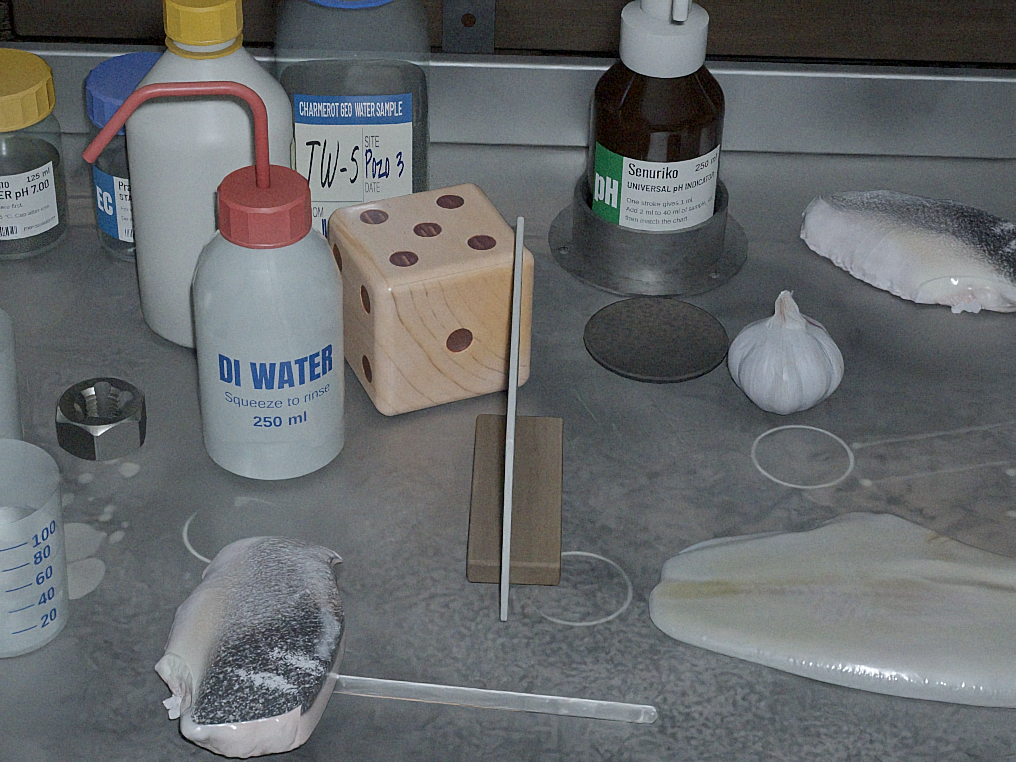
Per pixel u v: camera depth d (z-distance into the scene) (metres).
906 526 0.908
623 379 1.004
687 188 1.044
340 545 0.905
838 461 0.960
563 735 0.821
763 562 0.890
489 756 0.811
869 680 0.841
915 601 0.868
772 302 1.058
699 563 0.891
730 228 1.106
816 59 2.681
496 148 1.169
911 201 1.093
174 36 0.941
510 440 0.808
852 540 0.899
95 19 2.491
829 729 0.827
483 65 1.142
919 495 0.942
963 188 1.150
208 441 0.938
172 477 0.938
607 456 0.958
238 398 0.907
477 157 1.161
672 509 0.930
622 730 0.824
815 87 1.148
